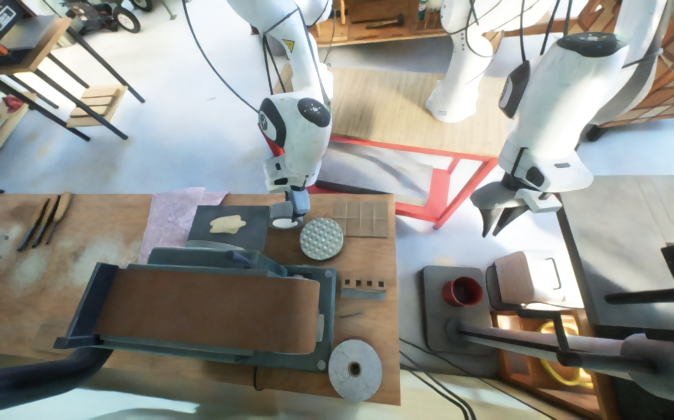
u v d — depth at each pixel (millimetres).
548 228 1442
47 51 1656
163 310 360
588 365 392
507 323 1288
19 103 2329
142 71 2623
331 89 1026
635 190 438
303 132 441
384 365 610
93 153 2234
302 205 598
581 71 283
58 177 2177
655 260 393
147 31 2925
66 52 2999
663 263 390
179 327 348
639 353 403
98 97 2198
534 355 685
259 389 615
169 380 816
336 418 622
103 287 372
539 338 655
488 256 1428
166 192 912
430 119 909
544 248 1403
